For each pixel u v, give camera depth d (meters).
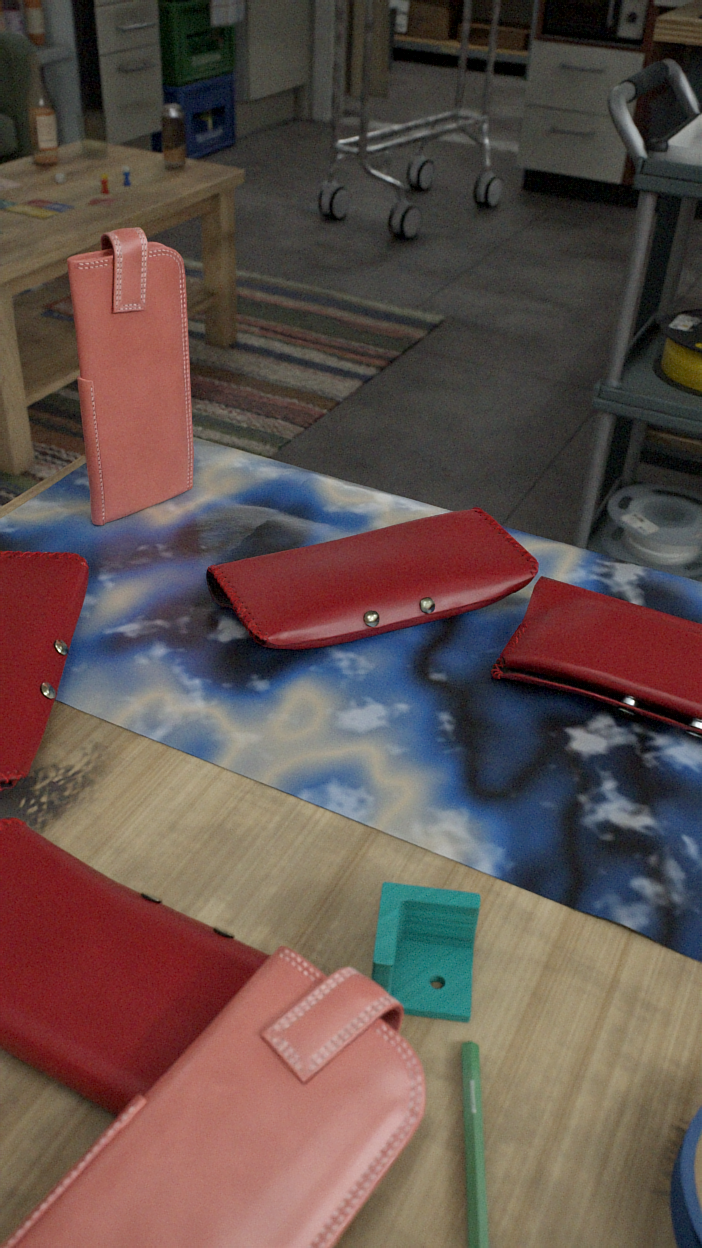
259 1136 0.353
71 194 2.425
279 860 0.497
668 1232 0.374
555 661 0.583
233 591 0.621
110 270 0.632
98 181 2.517
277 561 0.647
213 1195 0.342
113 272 0.633
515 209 4.017
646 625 0.603
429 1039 0.428
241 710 0.577
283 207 3.911
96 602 0.649
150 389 0.690
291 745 0.557
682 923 0.477
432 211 3.953
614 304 3.265
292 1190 0.342
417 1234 0.369
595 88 3.878
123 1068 0.387
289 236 3.650
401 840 0.510
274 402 2.612
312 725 0.570
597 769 0.553
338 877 0.490
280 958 0.399
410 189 4.171
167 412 0.707
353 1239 0.367
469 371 2.824
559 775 0.548
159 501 0.739
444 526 0.684
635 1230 0.374
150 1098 0.366
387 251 3.570
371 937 0.465
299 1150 0.350
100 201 2.384
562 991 0.448
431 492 2.308
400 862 0.499
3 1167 0.381
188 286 2.829
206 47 4.318
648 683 0.567
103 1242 0.334
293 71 4.791
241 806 0.523
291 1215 0.338
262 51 4.537
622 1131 0.402
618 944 0.468
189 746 0.553
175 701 0.581
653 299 1.912
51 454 2.355
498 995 0.445
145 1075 0.385
